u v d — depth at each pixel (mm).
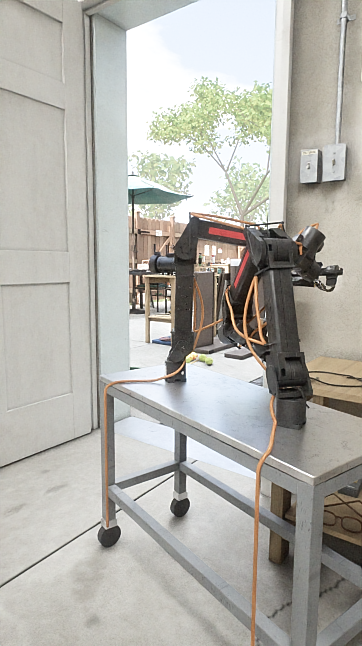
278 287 912
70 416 2110
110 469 1304
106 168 2159
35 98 1816
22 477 1768
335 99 1434
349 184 1435
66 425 2095
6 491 1660
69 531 1416
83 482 1731
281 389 906
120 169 2237
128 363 2423
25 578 1204
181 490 1481
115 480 1339
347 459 739
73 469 1839
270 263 911
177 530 1425
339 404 1532
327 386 1150
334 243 1484
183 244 1149
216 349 4266
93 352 2234
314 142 1488
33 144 1842
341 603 1123
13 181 1786
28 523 1458
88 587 1173
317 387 1140
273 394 882
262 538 1386
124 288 2336
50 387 2020
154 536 1093
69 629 1038
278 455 752
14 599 1129
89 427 2212
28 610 1094
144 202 8030
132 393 1127
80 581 1194
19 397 1897
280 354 880
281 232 986
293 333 901
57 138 1932
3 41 1702
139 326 5956
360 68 1380
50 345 1999
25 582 1189
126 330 2377
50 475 1786
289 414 871
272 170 1497
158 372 1315
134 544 1353
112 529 1337
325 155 1421
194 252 1145
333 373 1275
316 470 699
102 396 1275
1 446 1835
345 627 803
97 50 2051
